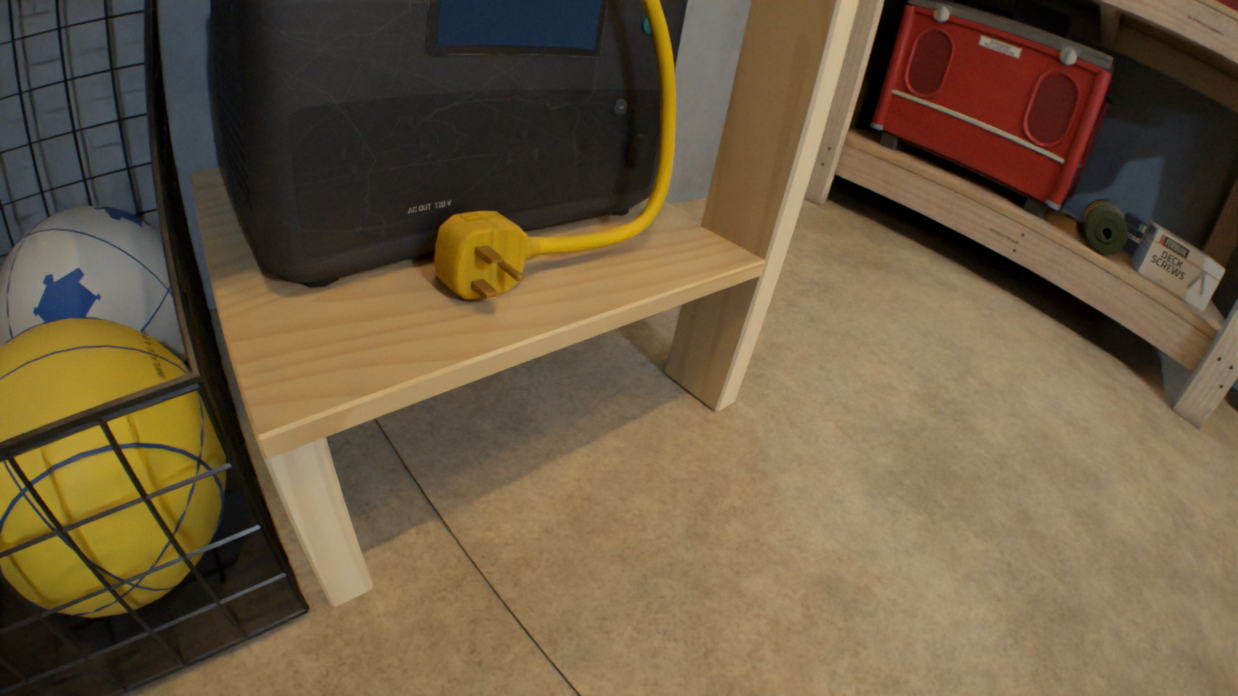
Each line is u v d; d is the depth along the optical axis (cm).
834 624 40.9
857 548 48.0
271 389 26.6
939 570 46.4
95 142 42.4
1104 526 52.7
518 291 38.8
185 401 28.6
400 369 29.9
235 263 36.7
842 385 70.6
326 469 29.1
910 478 57.0
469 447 52.2
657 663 36.9
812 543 48.1
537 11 33.7
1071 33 112.2
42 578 18.9
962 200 113.0
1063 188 98.7
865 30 112.8
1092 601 43.1
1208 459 68.8
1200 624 38.9
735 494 52.2
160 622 29.1
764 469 55.6
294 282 35.6
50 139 38.2
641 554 45.1
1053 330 101.9
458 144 35.8
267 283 35.0
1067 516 53.9
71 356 22.4
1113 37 95.0
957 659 38.2
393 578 39.2
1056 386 80.8
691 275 45.1
